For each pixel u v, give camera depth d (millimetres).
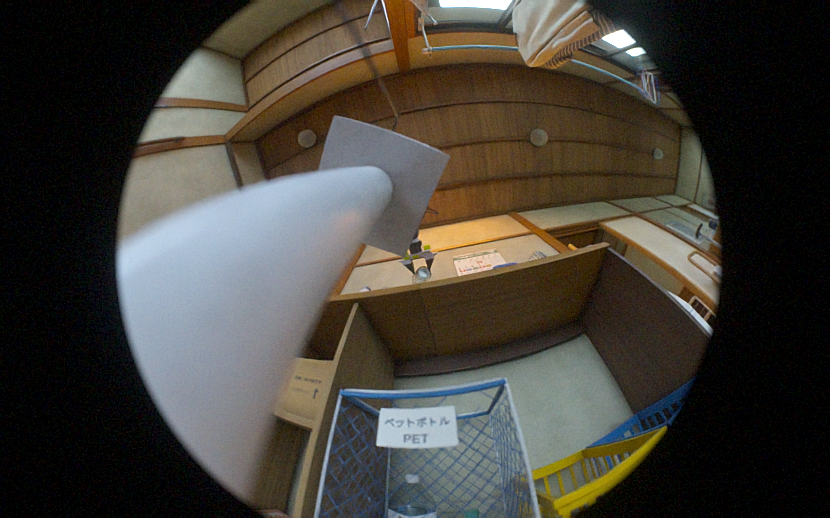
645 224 1089
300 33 840
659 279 998
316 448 178
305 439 424
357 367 427
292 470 273
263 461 209
